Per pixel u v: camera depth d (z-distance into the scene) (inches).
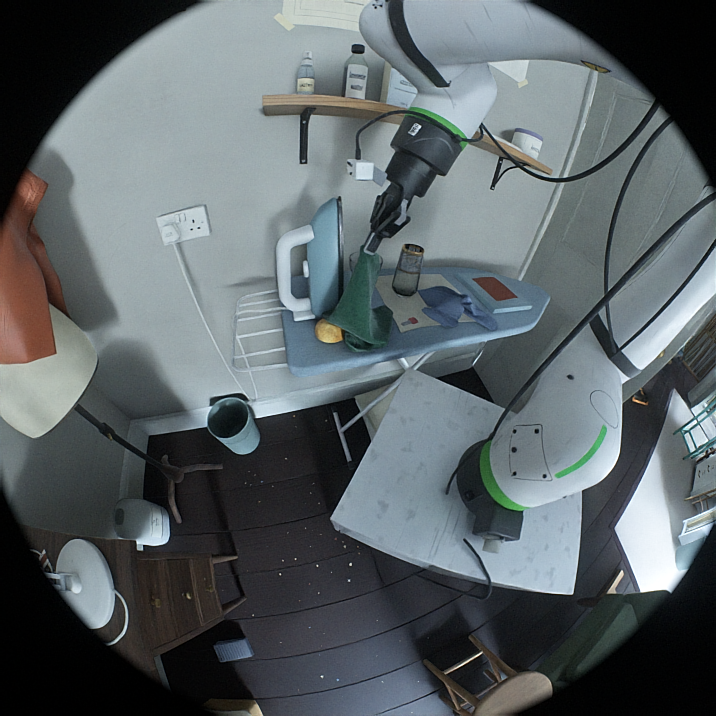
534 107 17.91
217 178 17.80
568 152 23.55
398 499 12.99
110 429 19.63
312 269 18.68
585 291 30.89
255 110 14.19
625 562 25.07
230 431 46.38
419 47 4.41
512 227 34.21
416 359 54.83
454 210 29.37
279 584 28.26
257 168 18.70
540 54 2.67
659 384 74.74
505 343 54.02
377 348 20.16
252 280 28.11
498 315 26.39
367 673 18.09
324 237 17.07
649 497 35.73
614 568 25.19
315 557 32.66
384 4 3.03
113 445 29.17
